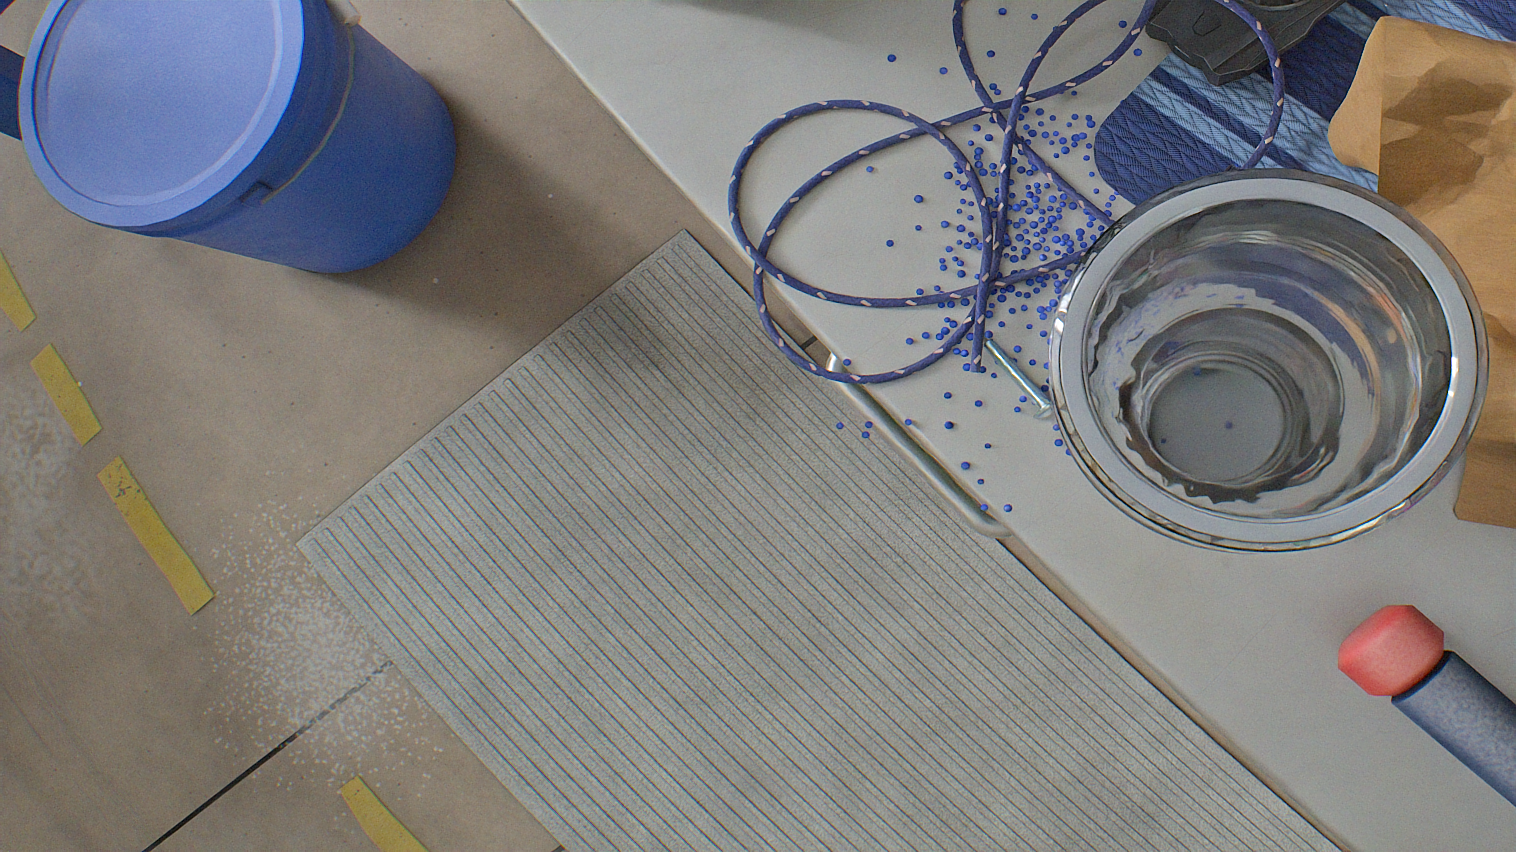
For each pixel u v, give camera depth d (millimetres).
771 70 600
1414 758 520
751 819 1269
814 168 588
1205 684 530
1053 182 583
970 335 565
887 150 590
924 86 598
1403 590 539
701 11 608
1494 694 496
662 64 601
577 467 1366
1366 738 523
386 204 1333
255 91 1103
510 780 1275
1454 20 601
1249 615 537
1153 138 587
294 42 1108
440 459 1367
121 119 1097
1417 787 517
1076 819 1271
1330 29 600
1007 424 559
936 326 570
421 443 1371
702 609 1328
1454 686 492
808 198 585
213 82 1105
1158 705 1302
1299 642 534
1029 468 554
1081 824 1269
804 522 1351
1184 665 532
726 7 608
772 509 1356
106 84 1106
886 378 560
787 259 578
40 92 1101
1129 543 546
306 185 1183
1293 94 592
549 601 1327
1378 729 524
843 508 1355
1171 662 532
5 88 1252
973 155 589
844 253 578
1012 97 596
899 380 564
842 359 567
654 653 1313
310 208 1217
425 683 1302
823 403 1383
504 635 1316
